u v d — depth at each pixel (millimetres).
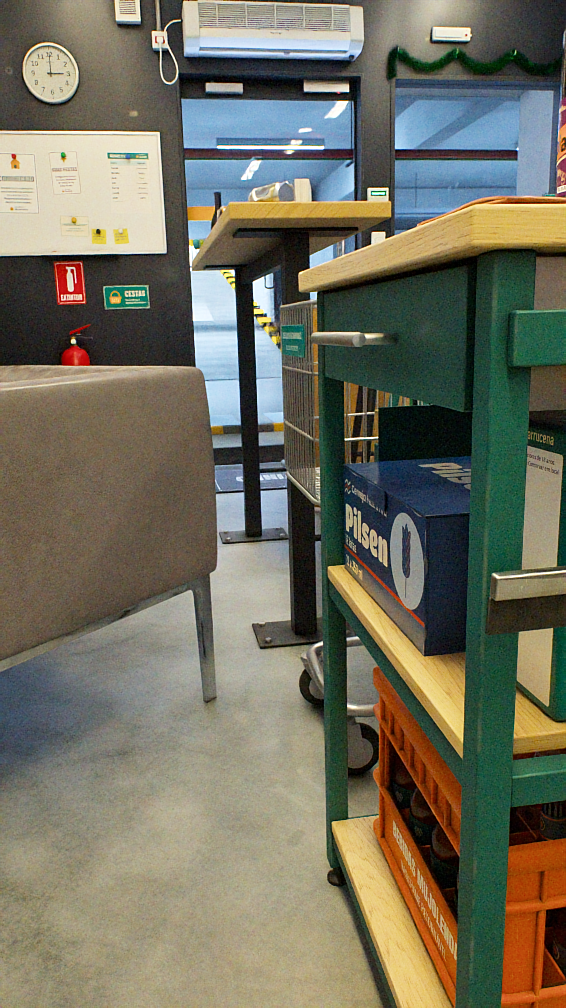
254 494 2936
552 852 647
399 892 948
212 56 3935
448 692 647
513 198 476
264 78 4064
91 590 1343
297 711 1627
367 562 881
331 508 983
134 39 3870
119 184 3998
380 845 1016
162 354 4244
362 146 4163
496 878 567
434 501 739
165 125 3983
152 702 1687
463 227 454
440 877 848
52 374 1696
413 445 1011
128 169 3989
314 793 1339
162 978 966
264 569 2591
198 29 3741
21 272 4031
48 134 3891
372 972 965
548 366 513
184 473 1501
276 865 1163
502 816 555
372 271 641
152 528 1447
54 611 1281
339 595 950
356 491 905
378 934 883
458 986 610
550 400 518
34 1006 932
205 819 1278
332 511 984
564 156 890
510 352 470
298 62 4019
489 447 489
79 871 1163
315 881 1127
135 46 3877
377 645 793
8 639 1213
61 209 3980
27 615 1237
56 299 4089
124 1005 929
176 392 1463
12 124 3867
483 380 488
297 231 1752
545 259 496
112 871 1161
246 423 2868
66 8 3790
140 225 4061
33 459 1211
